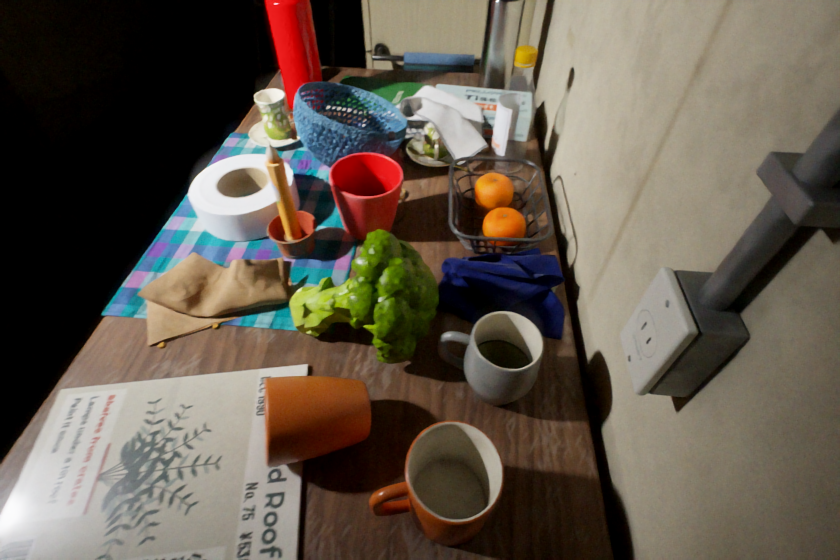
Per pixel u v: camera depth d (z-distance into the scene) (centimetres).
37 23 184.9
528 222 69.4
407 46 119.5
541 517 41.2
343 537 40.0
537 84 99.0
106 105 224.6
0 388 128.2
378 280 44.7
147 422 46.7
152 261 63.1
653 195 39.8
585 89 62.7
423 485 42.5
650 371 30.2
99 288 154.0
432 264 63.2
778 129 25.2
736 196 28.4
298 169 78.6
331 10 197.2
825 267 21.4
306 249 62.9
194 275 57.8
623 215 46.2
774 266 24.7
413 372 51.4
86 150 212.8
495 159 70.9
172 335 54.3
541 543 39.7
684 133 35.3
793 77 24.3
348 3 300.0
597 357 50.8
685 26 36.3
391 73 105.9
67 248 167.4
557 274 59.5
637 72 45.2
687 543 31.1
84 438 45.5
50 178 197.4
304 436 39.3
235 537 39.5
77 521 40.4
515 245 65.9
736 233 28.2
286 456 39.3
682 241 34.5
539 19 102.0
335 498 42.2
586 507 41.8
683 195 34.8
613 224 48.8
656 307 30.0
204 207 63.0
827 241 21.4
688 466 31.6
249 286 55.3
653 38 42.0
